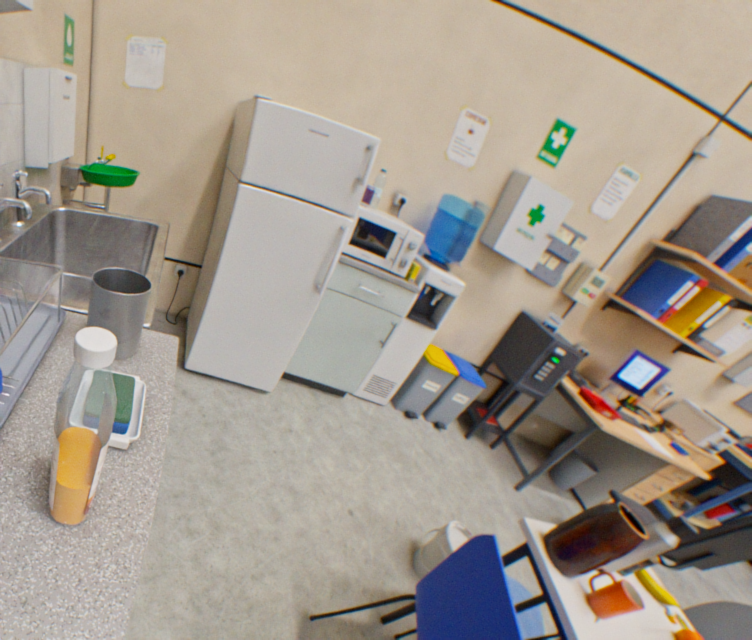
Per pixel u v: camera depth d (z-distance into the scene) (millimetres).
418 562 995
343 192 1010
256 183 1165
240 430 1651
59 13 981
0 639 309
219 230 1567
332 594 1022
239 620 1018
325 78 1049
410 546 1087
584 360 874
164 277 2239
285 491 1384
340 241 1105
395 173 1160
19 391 534
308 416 1709
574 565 267
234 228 1332
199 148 1610
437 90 763
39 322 691
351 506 1289
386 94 931
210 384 1895
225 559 1191
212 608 1063
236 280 1483
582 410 737
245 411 1744
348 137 863
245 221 1290
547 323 912
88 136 1795
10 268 1064
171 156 1704
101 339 261
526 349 1029
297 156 1015
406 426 1622
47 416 522
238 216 1290
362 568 1070
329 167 978
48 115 1003
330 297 1462
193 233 1963
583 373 909
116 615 324
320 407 1758
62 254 1431
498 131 680
